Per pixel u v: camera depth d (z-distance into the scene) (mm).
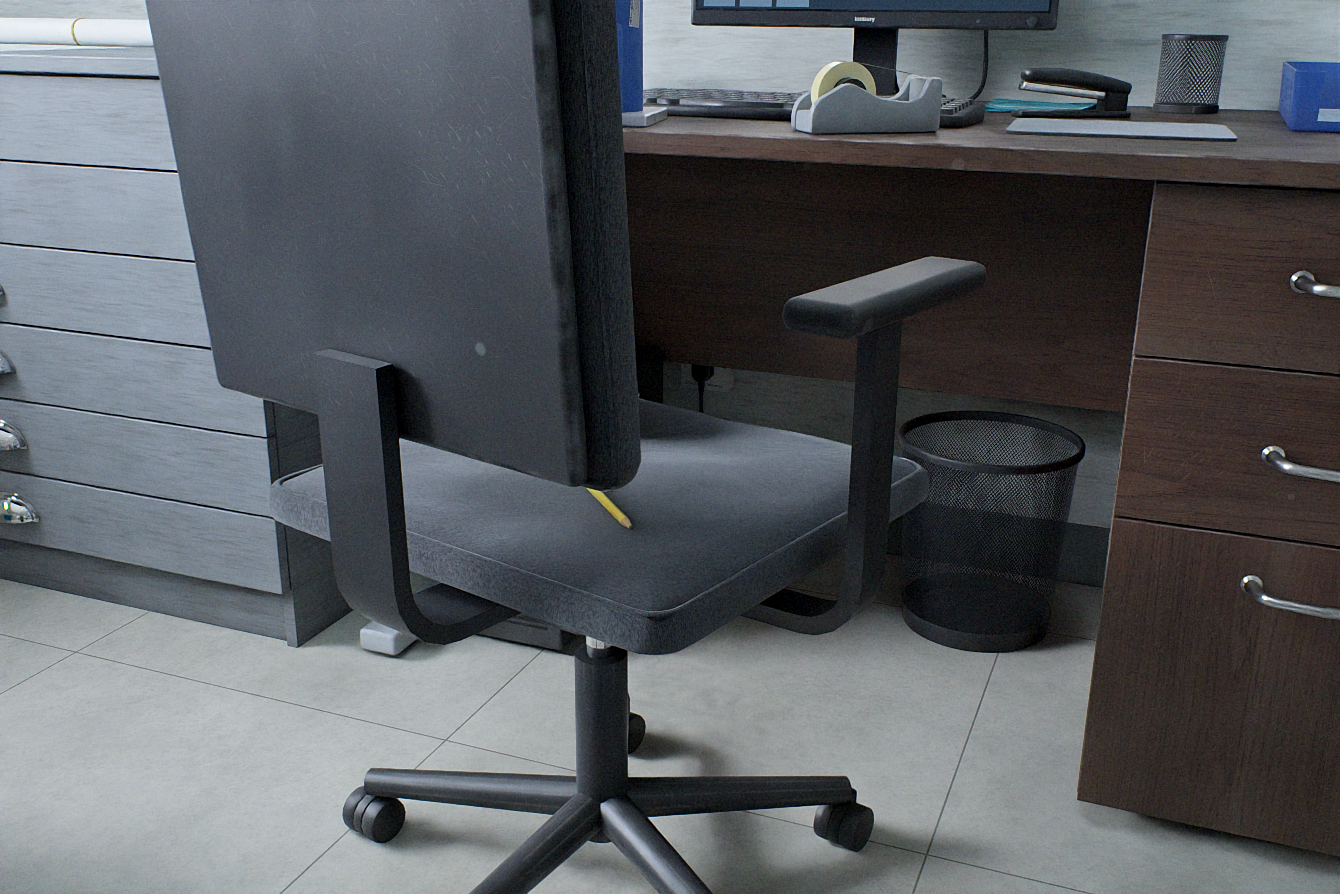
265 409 1705
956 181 1800
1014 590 1806
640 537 1022
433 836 1420
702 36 2038
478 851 1396
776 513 1093
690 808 1322
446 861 1379
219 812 1459
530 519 1061
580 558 991
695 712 1678
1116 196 1728
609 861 1382
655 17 2058
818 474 1177
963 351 1867
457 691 1723
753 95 1596
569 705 1691
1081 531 2041
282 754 1574
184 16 936
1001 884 1351
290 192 930
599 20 758
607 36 766
